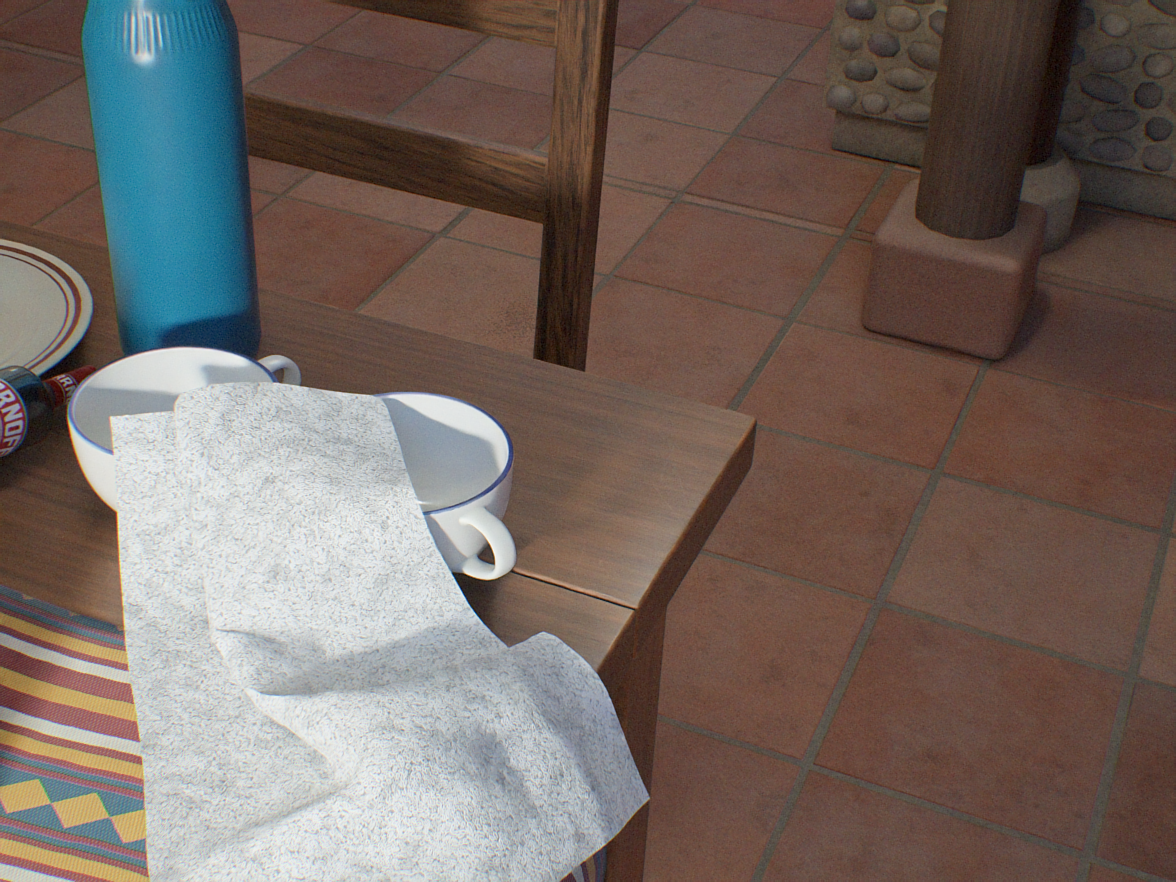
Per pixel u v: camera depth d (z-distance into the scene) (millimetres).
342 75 3116
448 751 634
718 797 1683
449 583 729
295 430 746
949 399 2295
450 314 2429
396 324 946
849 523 2059
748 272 2564
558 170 1209
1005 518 2081
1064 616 1932
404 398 786
